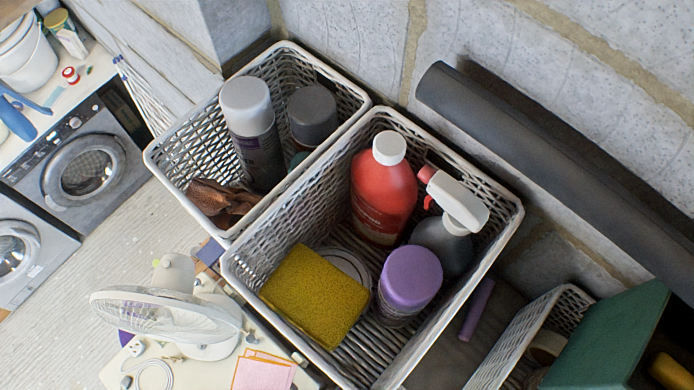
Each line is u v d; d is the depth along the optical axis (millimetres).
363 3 421
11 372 2052
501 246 432
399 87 485
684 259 288
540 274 555
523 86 352
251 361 1345
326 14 479
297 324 512
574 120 336
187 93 777
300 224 547
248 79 528
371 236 619
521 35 315
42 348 2121
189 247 2395
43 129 1689
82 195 2139
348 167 558
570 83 313
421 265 440
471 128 354
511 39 325
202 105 520
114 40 1542
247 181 657
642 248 303
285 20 553
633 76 267
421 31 393
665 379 329
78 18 1843
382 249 657
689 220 309
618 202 308
